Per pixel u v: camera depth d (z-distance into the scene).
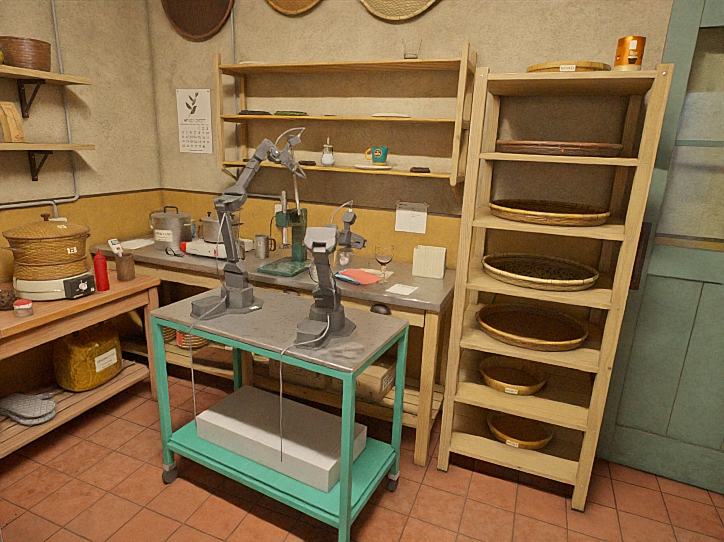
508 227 1.743
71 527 1.734
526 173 2.193
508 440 2.062
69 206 2.490
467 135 2.224
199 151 2.881
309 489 1.673
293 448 1.738
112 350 2.408
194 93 2.794
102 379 2.372
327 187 2.608
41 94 2.278
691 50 1.730
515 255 2.216
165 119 2.927
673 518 1.887
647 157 1.520
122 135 2.738
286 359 1.496
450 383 1.986
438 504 1.914
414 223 2.459
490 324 2.113
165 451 1.933
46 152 2.201
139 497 1.890
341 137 2.505
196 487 1.956
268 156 1.878
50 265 2.006
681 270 1.902
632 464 2.164
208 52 2.695
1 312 1.896
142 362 3.010
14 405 2.103
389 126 2.391
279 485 1.687
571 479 1.889
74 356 2.255
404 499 1.934
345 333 1.616
